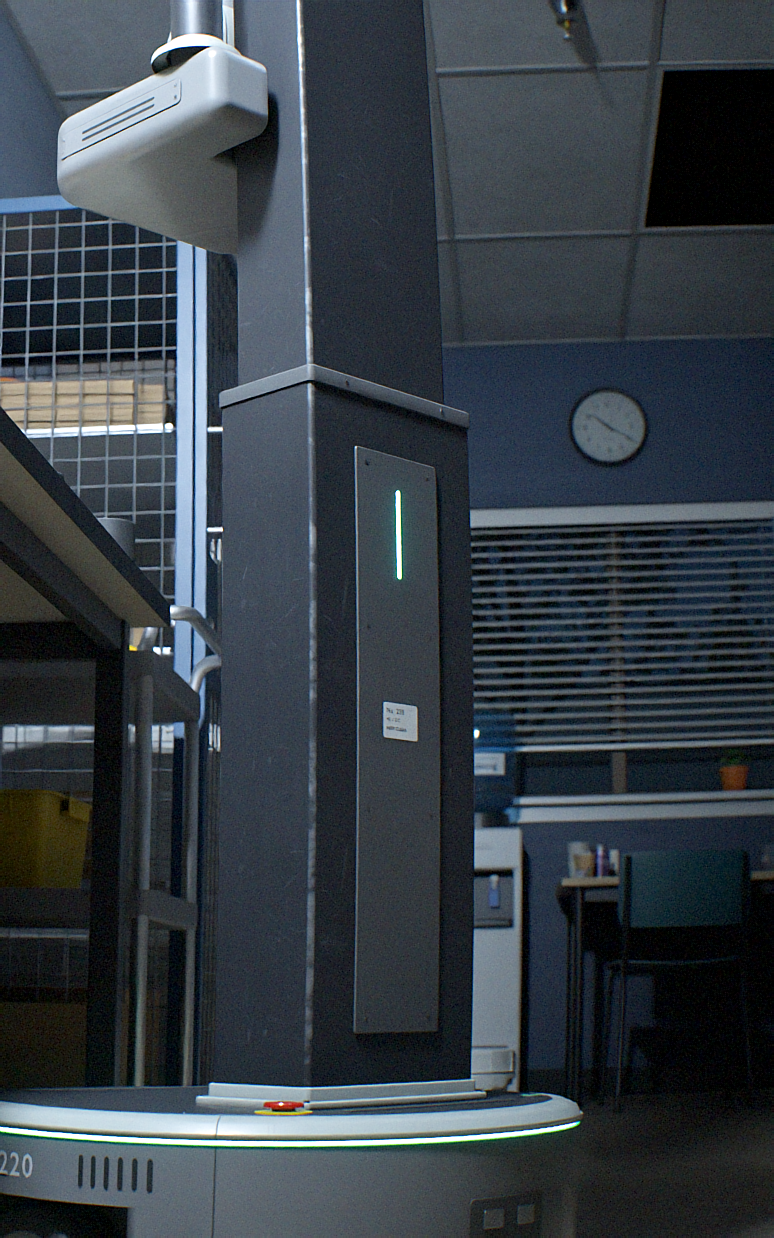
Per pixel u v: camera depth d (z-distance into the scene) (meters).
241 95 1.845
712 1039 6.489
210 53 1.844
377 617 1.764
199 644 3.361
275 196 1.869
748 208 5.881
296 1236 1.492
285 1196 1.501
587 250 6.331
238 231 1.905
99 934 2.582
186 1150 1.527
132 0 4.855
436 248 1.941
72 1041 2.809
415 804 1.754
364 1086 1.657
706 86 5.089
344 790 1.704
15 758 3.401
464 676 1.828
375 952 1.692
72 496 2.142
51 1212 1.604
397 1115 1.539
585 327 7.063
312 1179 1.503
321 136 1.864
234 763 1.764
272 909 1.693
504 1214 1.544
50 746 4.428
